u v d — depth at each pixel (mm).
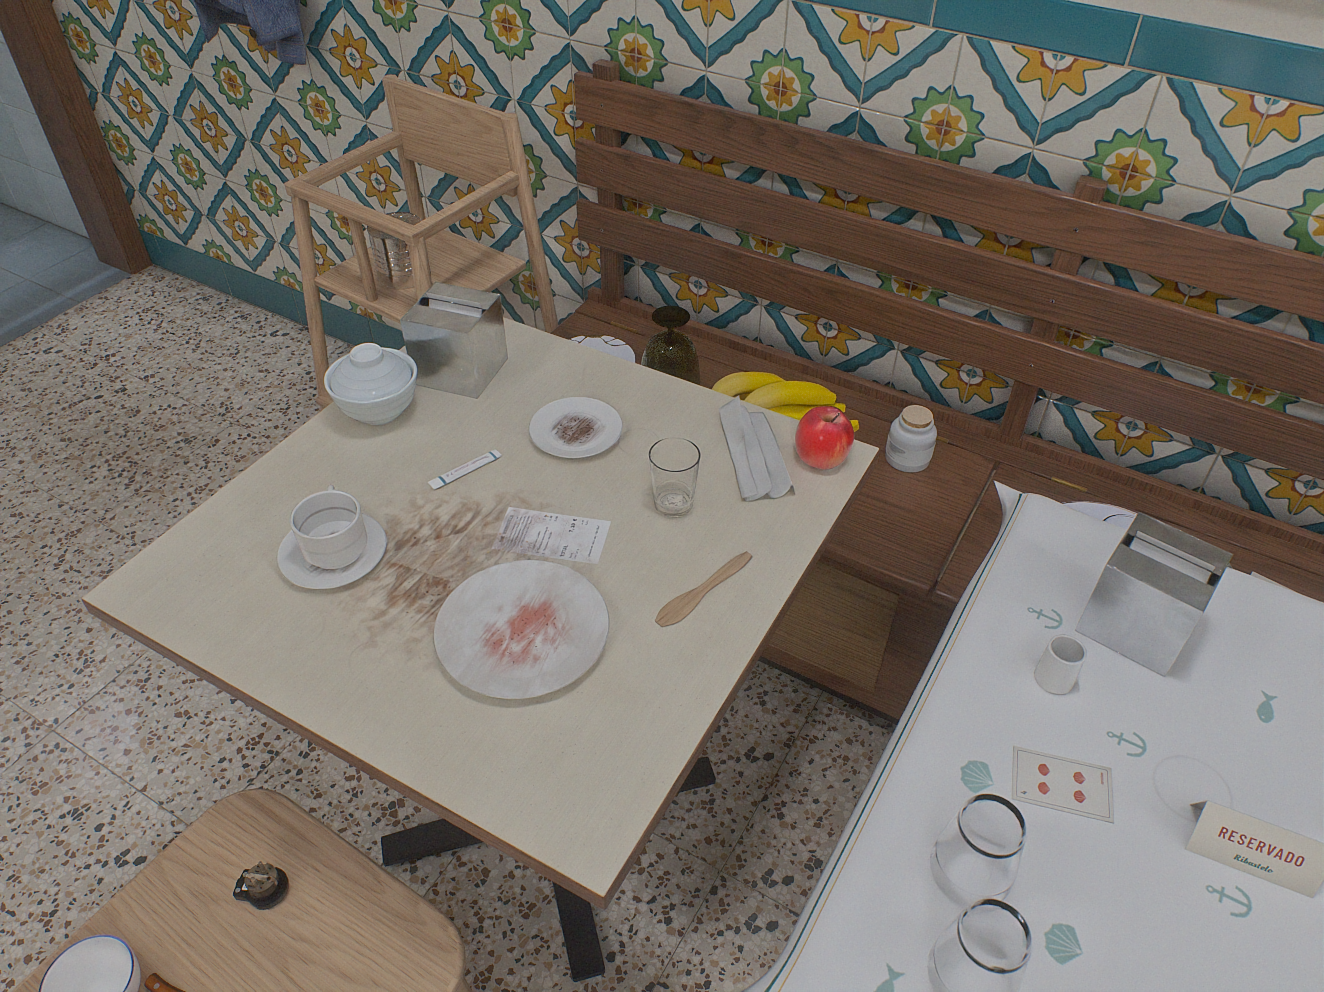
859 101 1580
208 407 2529
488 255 2006
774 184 1749
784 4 1545
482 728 1005
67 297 2890
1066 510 1236
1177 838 928
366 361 1275
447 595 1130
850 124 1610
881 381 1889
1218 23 1270
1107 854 916
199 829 1229
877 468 1726
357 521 1121
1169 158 1397
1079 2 1338
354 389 1277
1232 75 1297
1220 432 1532
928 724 1010
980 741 1000
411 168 2034
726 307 1973
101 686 1914
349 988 1097
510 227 2145
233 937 1135
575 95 1788
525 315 2292
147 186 2777
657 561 1173
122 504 2273
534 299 2244
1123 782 970
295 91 2233
